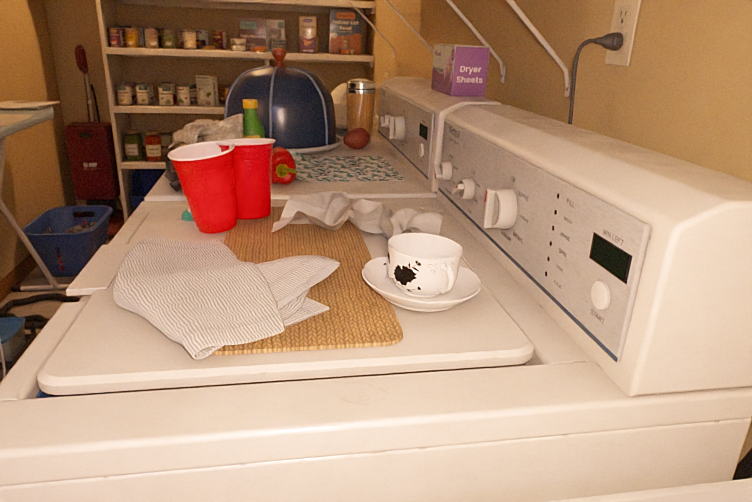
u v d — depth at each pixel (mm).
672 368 508
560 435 510
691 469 554
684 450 543
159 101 3434
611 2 966
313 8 3453
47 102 2598
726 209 458
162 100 3206
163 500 460
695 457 549
